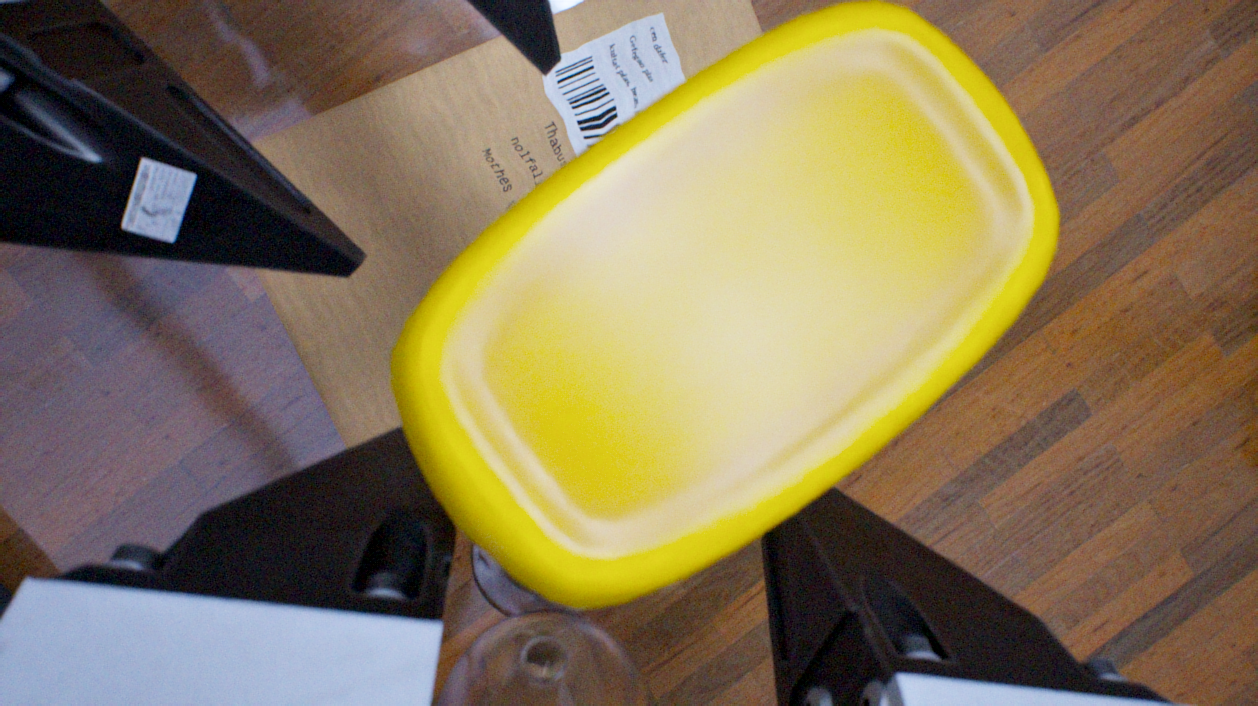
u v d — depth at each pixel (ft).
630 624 1.218
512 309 0.270
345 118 1.065
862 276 0.279
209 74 1.055
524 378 0.270
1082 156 1.184
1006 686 0.361
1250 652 1.329
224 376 1.110
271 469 1.134
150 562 0.329
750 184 0.278
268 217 0.490
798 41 0.278
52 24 0.436
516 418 0.269
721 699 1.250
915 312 0.280
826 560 0.438
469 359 0.268
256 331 1.106
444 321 0.265
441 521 0.396
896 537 0.479
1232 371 1.255
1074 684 0.382
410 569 0.373
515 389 0.269
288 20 1.055
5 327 1.074
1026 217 0.281
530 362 0.270
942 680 0.356
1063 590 1.280
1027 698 0.359
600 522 0.269
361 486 0.409
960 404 1.220
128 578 0.316
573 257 0.273
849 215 0.279
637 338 0.273
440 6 1.070
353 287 1.097
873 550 0.459
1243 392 1.262
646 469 0.271
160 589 0.314
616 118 1.099
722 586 1.224
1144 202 1.203
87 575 0.313
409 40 1.073
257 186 0.489
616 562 0.266
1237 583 1.309
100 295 1.080
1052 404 1.234
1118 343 1.231
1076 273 1.208
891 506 1.232
